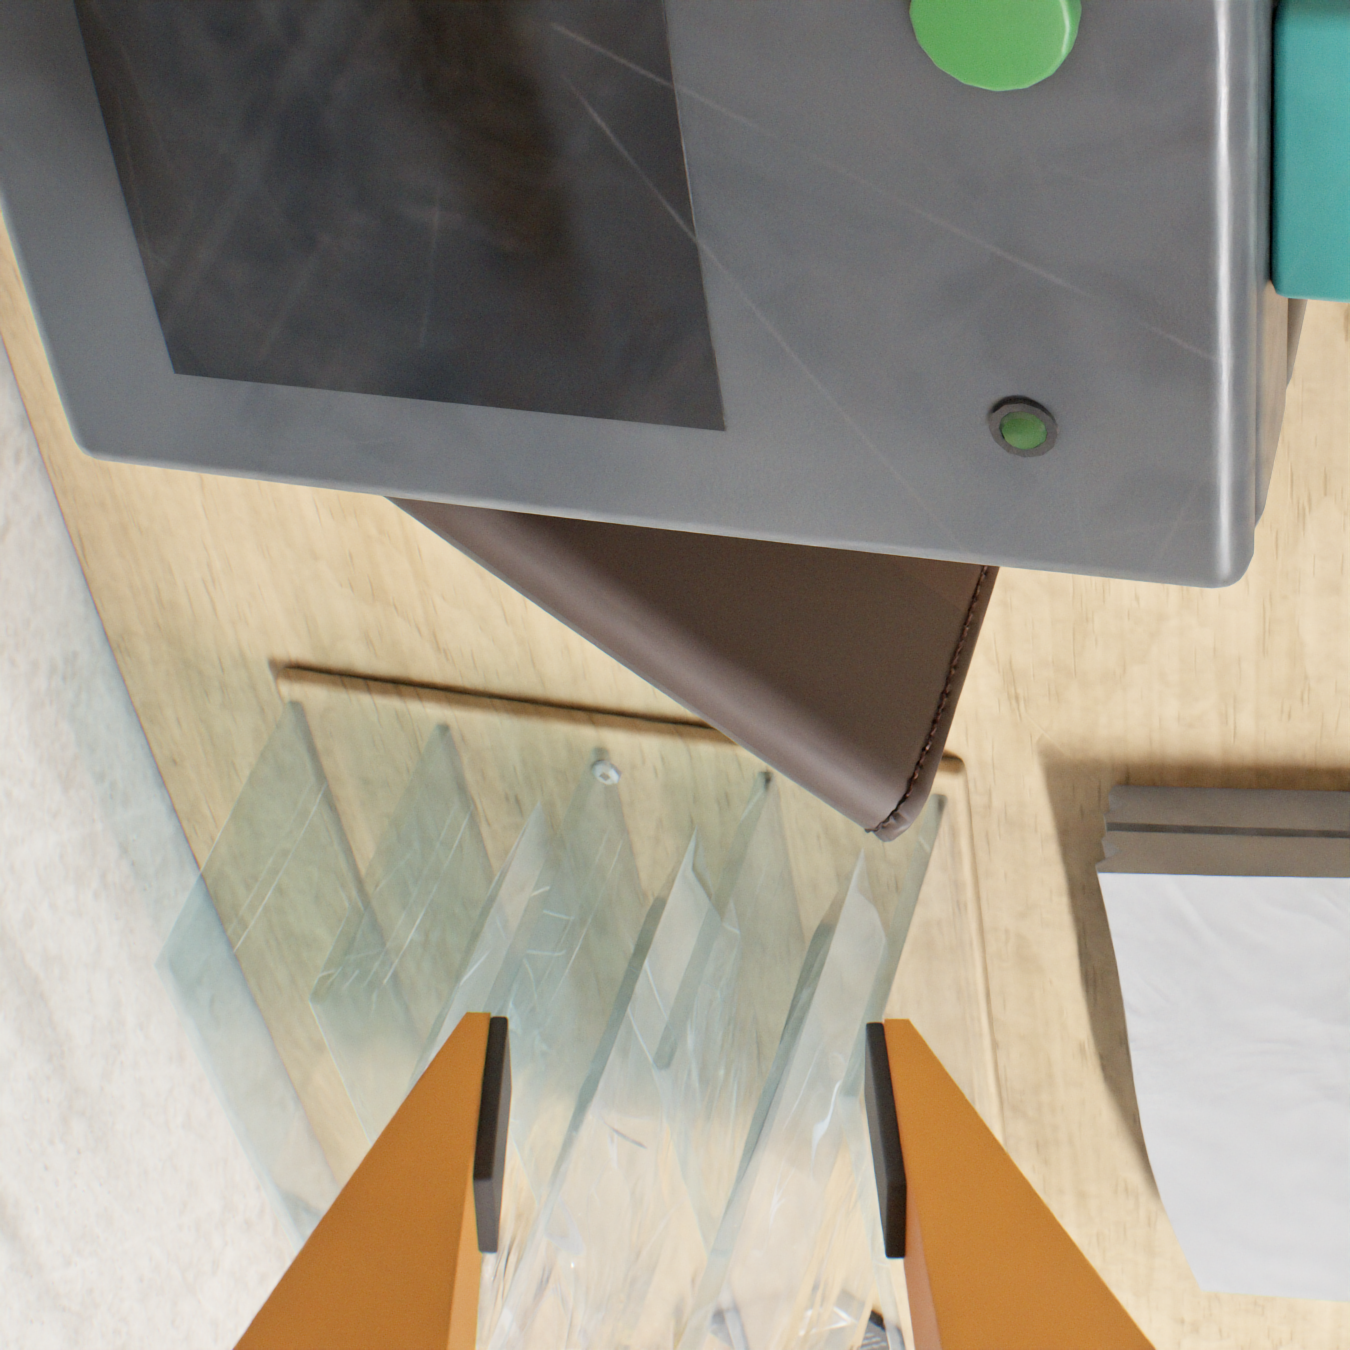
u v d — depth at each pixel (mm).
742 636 415
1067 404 307
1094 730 522
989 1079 597
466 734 550
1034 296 298
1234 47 273
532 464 329
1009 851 551
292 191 306
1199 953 523
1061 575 496
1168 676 509
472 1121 245
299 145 301
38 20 296
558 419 323
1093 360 302
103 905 572
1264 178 298
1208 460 309
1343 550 480
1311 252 306
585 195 299
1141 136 281
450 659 544
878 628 436
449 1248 221
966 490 319
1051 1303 222
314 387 326
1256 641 498
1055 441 310
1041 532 321
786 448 319
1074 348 302
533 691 546
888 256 298
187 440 338
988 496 319
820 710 418
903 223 294
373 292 314
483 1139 245
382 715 551
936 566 454
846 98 285
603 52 285
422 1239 221
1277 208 303
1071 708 519
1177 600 495
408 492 337
